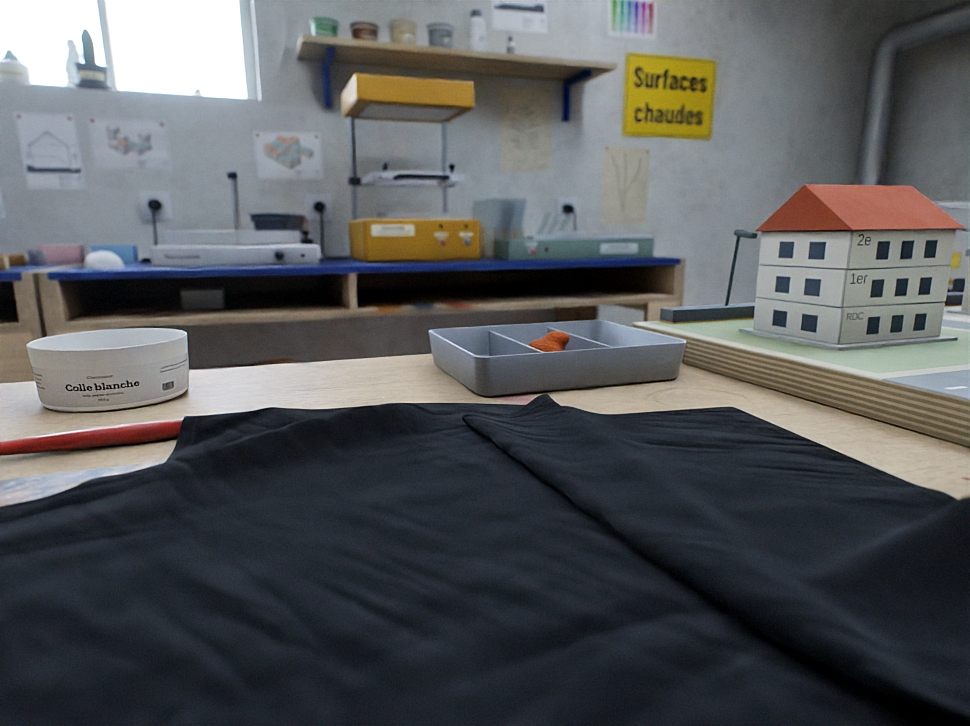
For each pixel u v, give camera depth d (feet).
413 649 0.657
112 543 0.890
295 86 6.881
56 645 0.672
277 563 0.830
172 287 6.809
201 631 0.691
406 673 0.621
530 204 8.025
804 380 1.635
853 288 1.780
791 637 0.634
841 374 1.530
